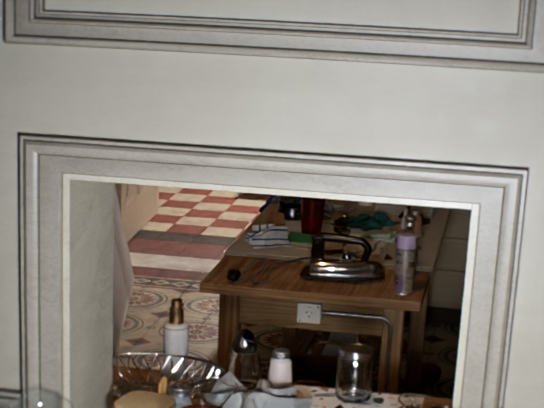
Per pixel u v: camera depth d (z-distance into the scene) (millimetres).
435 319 6061
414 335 5140
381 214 4773
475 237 2179
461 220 5836
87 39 2203
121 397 2519
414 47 2107
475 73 2108
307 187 2195
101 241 2506
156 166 2234
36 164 2269
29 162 2266
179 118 2222
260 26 2148
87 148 2239
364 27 2115
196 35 2170
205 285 3967
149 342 5653
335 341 4545
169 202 8262
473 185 2137
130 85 2223
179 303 2913
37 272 2324
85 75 2234
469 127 2133
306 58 2138
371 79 2143
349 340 4821
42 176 2279
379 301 3875
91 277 2466
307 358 4577
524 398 2238
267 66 2170
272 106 2186
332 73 2152
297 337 5186
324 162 2170
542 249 2163
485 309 2191
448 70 2115
